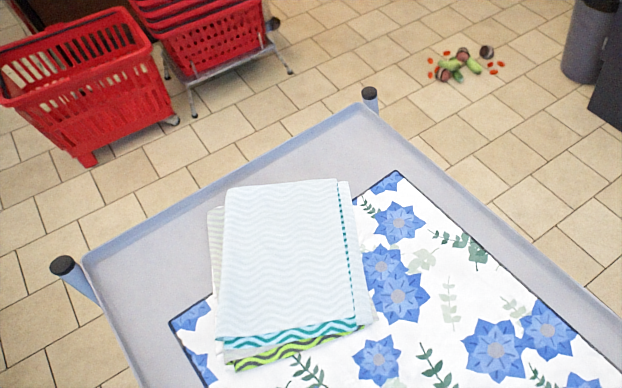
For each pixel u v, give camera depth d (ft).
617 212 5.567
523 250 1.998
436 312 1.841
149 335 1.814
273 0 8.530
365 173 2.281
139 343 1.796
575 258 5.208
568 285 1.884
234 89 7.063
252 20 6.438
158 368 1.738
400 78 7.134
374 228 2.084
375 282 1.925
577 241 5.339
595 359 1.718
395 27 7.940
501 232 2.056
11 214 5.747
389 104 6.789
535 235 5.399
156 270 1.985
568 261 5.187
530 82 7.014
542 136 6.340
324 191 2.174
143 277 1.966
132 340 1.804
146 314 1.867
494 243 2.027
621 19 5.316
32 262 5.333
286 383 1.692
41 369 4.603
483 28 7.869
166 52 6.791
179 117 6.720
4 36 8.027
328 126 2.464
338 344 1.773
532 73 7.139
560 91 6.879
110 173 6.110
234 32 6.398
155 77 6.378
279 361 1.740
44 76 5.971
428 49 7.554
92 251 1.978
